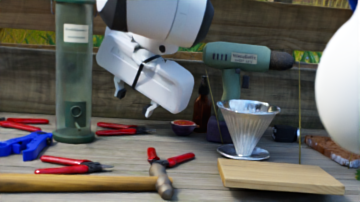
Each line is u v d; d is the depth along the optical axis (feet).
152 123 4.176
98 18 3.977
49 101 4.119
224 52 3.618
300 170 3.101
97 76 4.108
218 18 4.092
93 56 4.057
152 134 3.871
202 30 2.976
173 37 2.972
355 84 1.207
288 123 4.432
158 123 4.193
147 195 2.750
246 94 4.308
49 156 3.081
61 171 2.895
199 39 3.021
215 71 4.217
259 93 4.320
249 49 3.623
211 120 3.769
